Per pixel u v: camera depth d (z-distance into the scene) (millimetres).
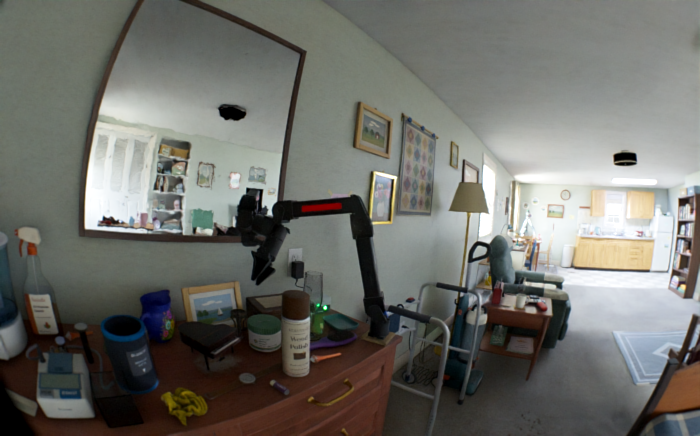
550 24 934
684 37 460
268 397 402
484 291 3937
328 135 1155
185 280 657
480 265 3331
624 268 4300
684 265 2175
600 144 2438
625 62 939
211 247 741
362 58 1315
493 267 2333
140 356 283
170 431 205
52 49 228
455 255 2585
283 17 897
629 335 1598
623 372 1077
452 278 2569
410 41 1371
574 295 3319
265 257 694
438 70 1674
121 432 133
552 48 1118
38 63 197
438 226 2171
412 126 1735
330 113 1157
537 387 1304
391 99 1547
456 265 2639
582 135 2319
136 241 533
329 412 527
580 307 2761
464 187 2061
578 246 5209
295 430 431
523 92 1744
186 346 489
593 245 4956
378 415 720
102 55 385
